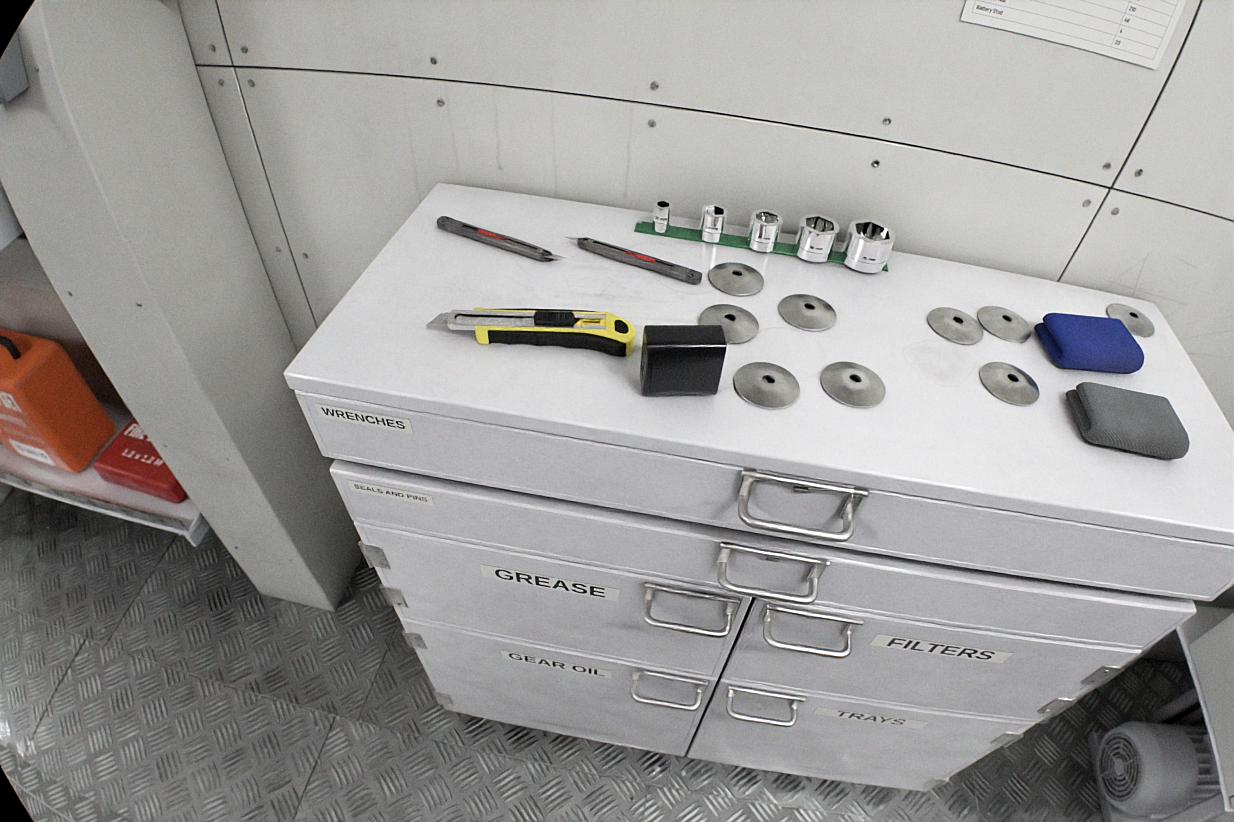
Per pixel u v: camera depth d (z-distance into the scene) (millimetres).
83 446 1133
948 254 759
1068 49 574
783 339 619
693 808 1130
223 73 718
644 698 866
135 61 619
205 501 1073
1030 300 708
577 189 774
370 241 875
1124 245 707
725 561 629
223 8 660
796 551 612
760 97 664
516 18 640
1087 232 706
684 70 656
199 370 829
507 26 647
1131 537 521
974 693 783
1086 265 735
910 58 611
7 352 1005
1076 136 632
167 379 837
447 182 792
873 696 827
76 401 1101
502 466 582
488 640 879
